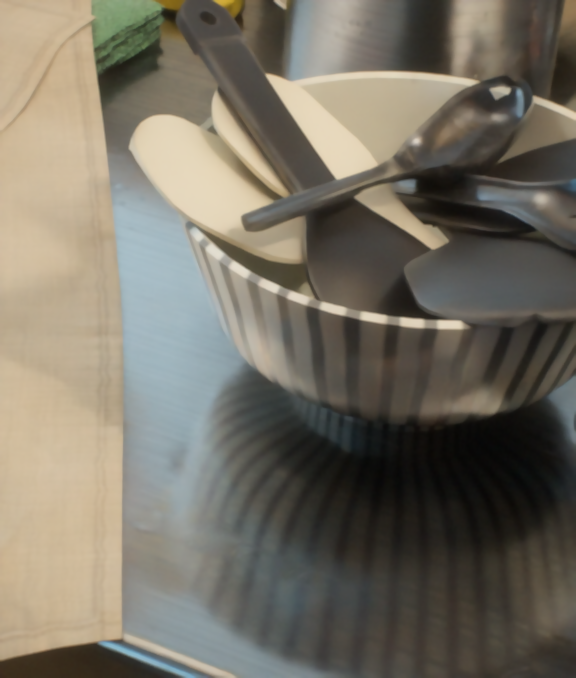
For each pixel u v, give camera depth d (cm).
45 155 81.5
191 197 61.4
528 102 69.4
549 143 69.9
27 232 75.7
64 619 56.4
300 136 65.7
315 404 62.1
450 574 59.1
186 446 64.1
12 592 57.2
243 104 65.5
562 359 60.1
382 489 62.7
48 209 77.5
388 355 57.6
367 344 57.4
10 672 59.0
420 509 61.9
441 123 70.2
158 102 86.9
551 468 64.2
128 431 64.7
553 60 77.7
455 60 73.1
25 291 71.9
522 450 65.0
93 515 60.4
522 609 57.9
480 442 65.3
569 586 59.0
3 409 65.2
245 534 60.2
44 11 89.2
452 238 65.1
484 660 55.8
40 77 85.5
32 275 72.9
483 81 70.6
